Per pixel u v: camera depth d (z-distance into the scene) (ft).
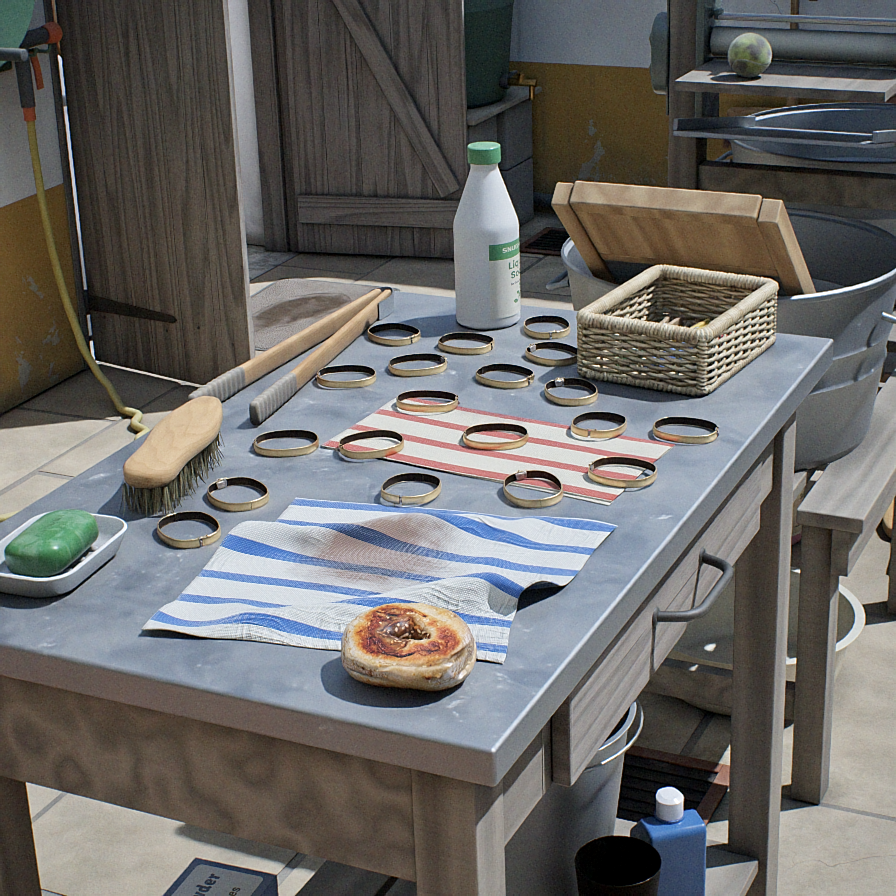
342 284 16.425
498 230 6.518
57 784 4.795
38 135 13.658
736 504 5.821
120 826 8.557
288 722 4.216
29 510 5.286
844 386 8.221
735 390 5.998
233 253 13.370
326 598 4.693
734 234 7.590
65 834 8.510
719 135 9.079
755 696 6.798
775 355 6.301
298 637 4.492
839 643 9.141
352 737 4.149
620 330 6.006
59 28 13.269
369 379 6.151
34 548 4.748
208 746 4.512
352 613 4.542
